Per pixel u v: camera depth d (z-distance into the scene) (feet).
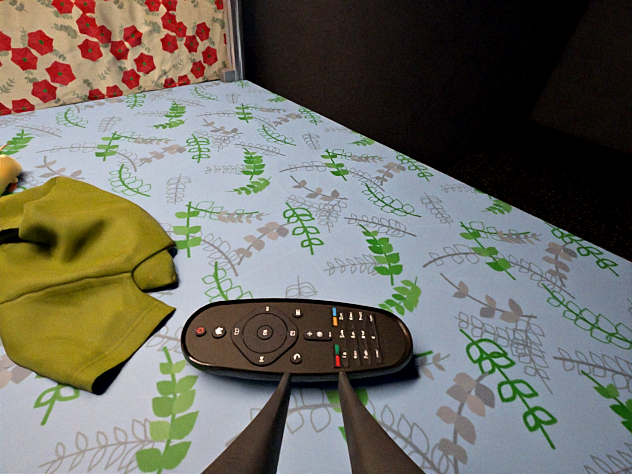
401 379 0.865
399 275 1.150
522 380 0.891
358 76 4.046
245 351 0.805
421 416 0.798
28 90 1.852
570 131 10.450
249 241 1.219
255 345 0.819
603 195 7.651
